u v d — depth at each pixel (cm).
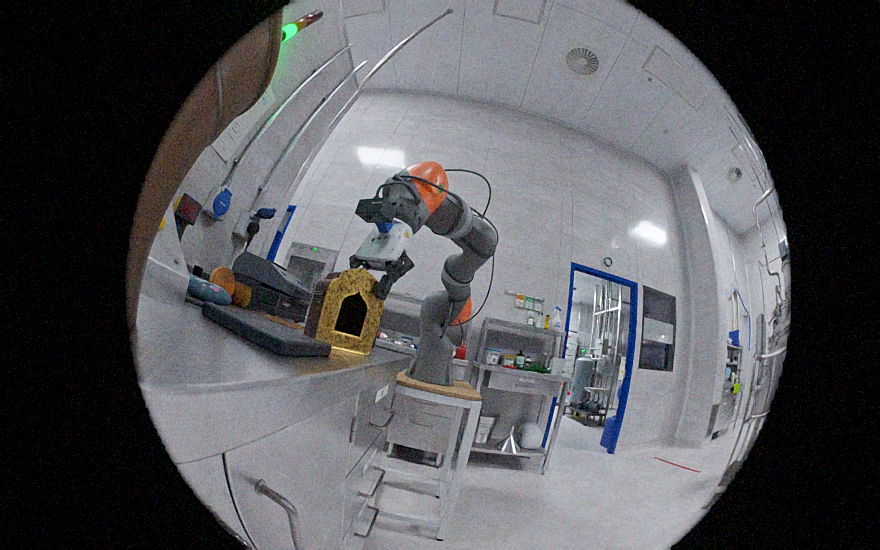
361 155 279.5
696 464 120.8
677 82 144.1
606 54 172.6
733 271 295.4
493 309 243.1
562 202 280.2
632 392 229.9
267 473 12.3
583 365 446.9
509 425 217.0
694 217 267.9
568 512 102.1
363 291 42.2
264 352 16.5
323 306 35.9
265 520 9.4
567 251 264.2
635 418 222.2
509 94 298.2
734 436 137.9
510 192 277.3
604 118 282.0
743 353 253.6
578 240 268.9
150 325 5.4
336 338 38.0
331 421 26.9
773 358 45.9
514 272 253.6
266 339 18.0
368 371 31.7
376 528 72.5
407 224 52.1
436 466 158.3
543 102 295.8
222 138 39.9
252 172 61.1
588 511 99.6
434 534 78.0
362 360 34.4
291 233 248.4
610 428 241.8
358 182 268.8
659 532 47.2
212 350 10.1
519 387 181.9
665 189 313.7
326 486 24.7
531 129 310.4
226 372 8.5
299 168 87.9
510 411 220.5
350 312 46.6
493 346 234.7
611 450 212.6
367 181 269.6
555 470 173.8
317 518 20.2
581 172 296.7
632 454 201.2
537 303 246.0
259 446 12.1
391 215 45.2
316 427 22.6
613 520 81.9
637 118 251.4
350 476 36.2
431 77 288.9
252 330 18.0
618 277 261.8
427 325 112.8
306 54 53.2
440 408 165.5
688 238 284.2
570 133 317.4
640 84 191.3
